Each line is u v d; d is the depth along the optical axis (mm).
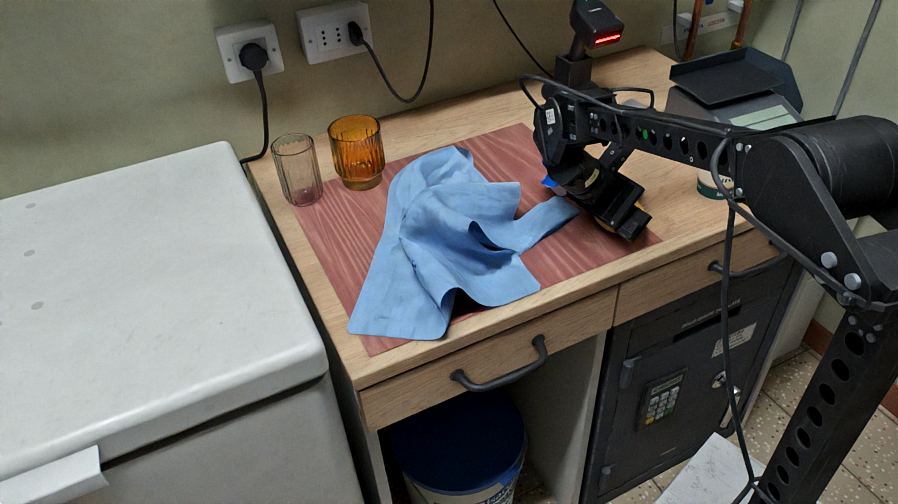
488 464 1230
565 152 858
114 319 746
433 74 1256
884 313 380
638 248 935
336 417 810
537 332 902
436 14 1186
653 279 958
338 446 837
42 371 692
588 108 750
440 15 1191
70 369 693
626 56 1409
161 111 1065
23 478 619
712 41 1549
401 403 855
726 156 566
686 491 842
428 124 1226
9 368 697
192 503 767
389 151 1160
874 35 1337
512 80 1350
